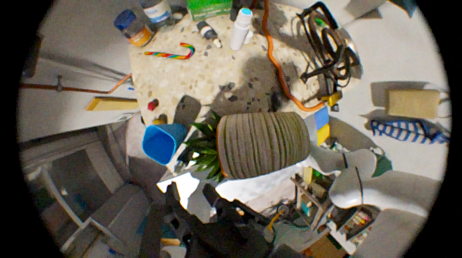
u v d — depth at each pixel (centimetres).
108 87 26.2
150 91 19.4
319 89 27.7
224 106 23.2
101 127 75.1
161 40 17.5
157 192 105.9
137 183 98.1
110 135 81.4
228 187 44.6
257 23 20.9
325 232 73.6
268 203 143.5
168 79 19.9
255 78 23.4
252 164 11.4
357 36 22.7
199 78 21.3
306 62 25.3
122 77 28.9
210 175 13.8
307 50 24.8
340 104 64.2
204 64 20.9
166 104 20.8
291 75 25.0
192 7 13.1
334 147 77.9
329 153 27.8
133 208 61.7
